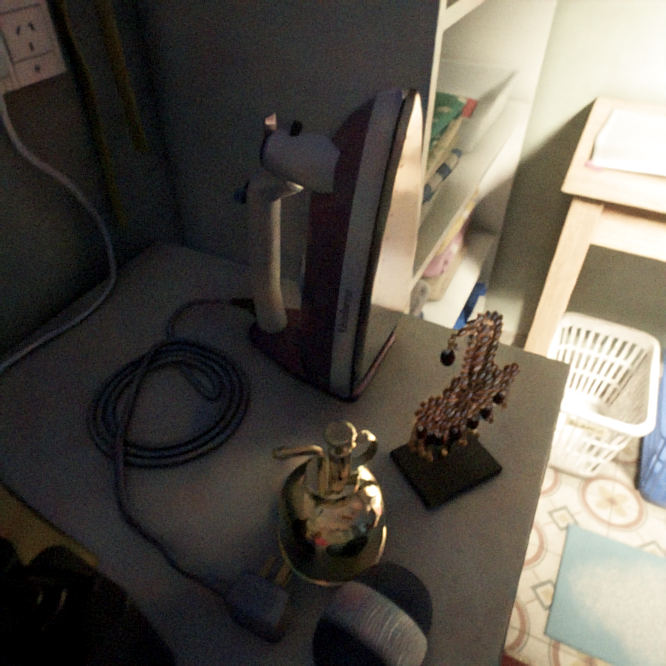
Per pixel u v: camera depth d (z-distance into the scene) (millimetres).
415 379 554
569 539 1268
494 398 438
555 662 1081
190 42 606
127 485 461
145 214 722
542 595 1178
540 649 1099
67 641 271
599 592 1179
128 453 479
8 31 456
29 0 464
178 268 695
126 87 589
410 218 464
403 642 330
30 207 566
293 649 368
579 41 1144
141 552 417
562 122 1253
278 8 539
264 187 465
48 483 462
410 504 449
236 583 365
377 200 405
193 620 381
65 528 431
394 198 403
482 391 417
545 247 1455
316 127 600
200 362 564
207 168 706
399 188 406
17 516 434
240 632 375
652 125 1059
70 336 599
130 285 668
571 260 989
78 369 561
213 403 528
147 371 555
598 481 1389
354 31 520
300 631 376
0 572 229
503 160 1318
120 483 452
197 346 582
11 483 461
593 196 884
